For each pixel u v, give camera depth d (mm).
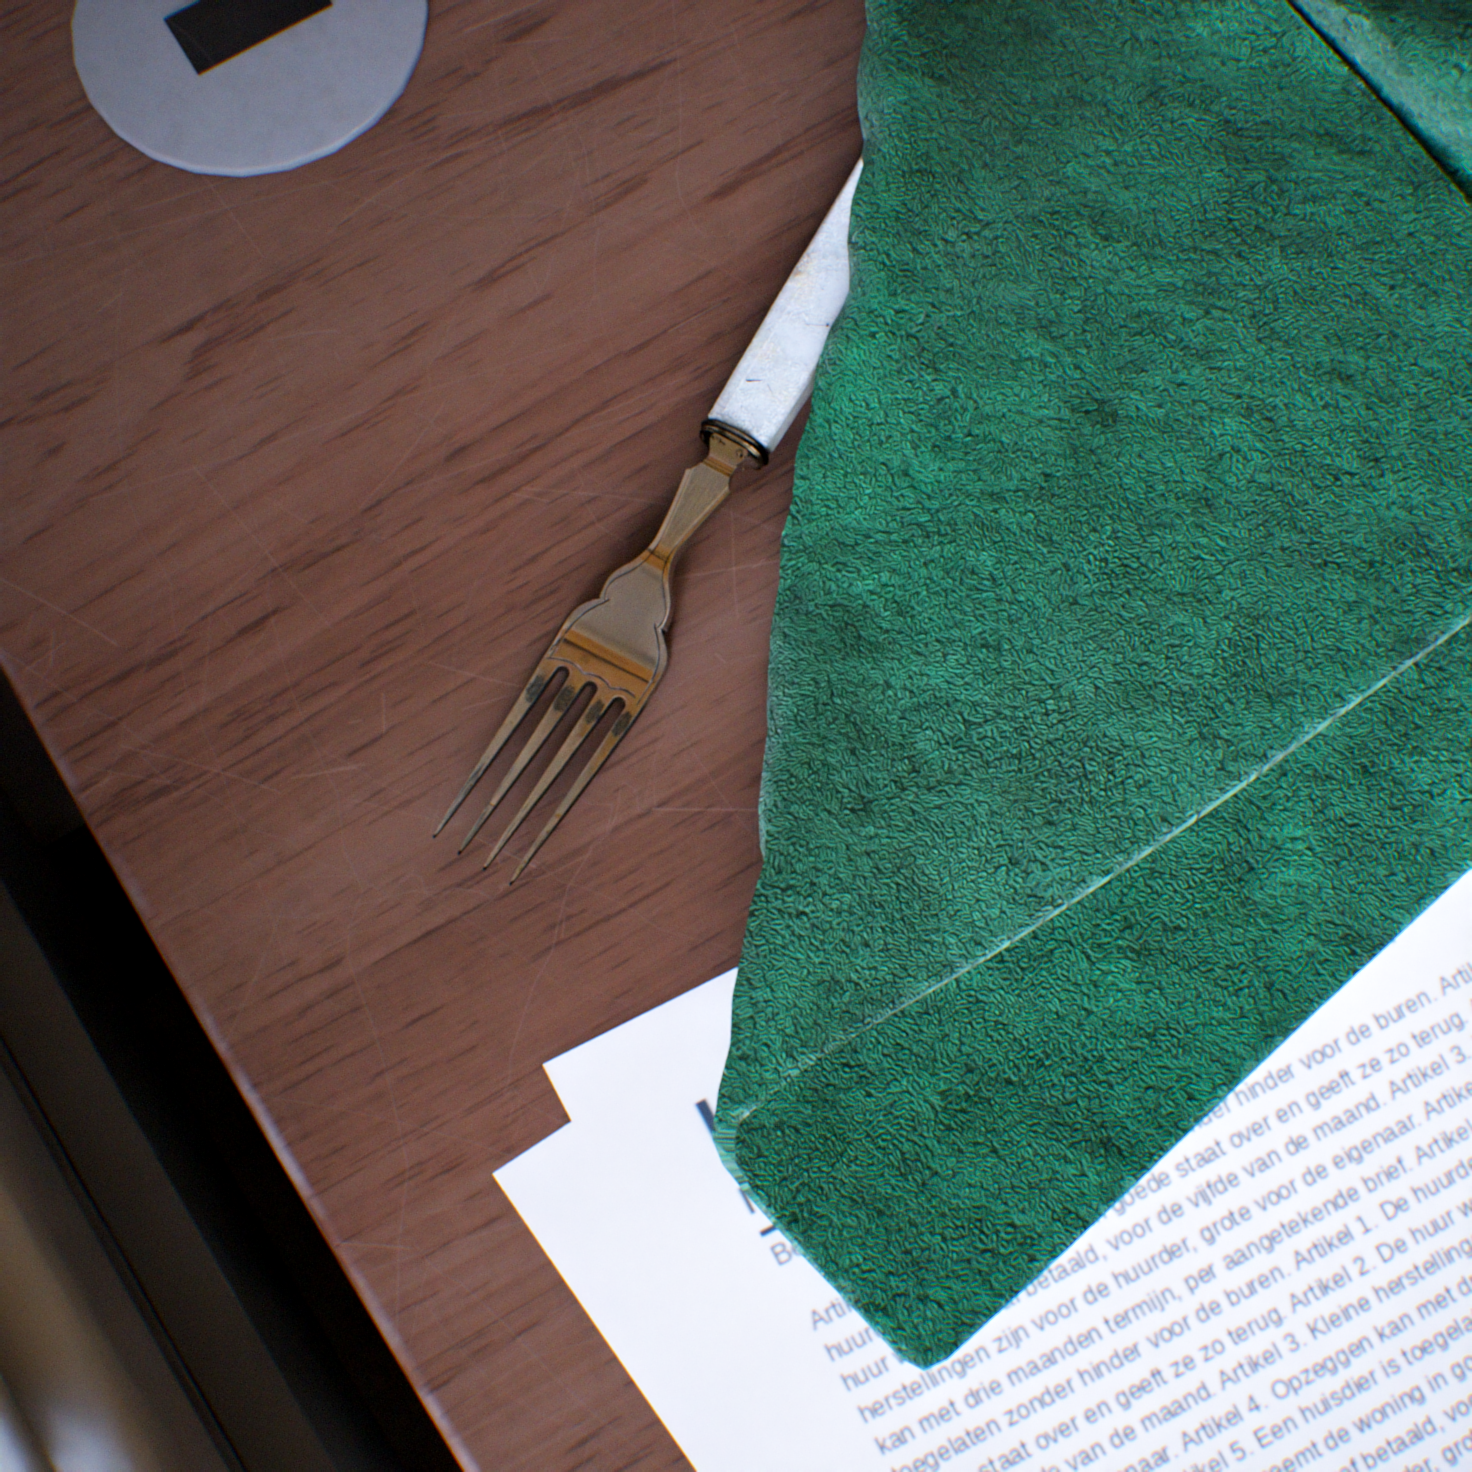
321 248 662
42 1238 588
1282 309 653
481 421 650
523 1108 604
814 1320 589
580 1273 593
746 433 638
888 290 634
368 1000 610
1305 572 633
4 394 650
